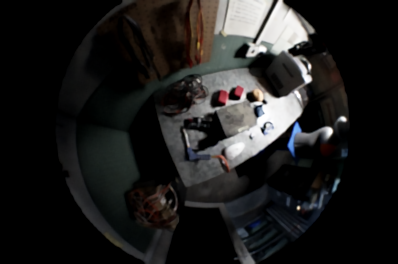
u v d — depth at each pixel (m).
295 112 0.544
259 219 0.902
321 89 0.389
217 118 0.435
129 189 0.450
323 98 0.402
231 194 1.148
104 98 0.266
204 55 0.356
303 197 0.305
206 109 0.491
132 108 0.505
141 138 0.952
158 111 0.476
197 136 0.463
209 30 0.216
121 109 0.439
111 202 0.204
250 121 0.422
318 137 0.273
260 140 0.476
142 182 0.515
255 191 1.160
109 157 0.409
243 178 1.207
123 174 0.481
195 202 1.075
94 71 0.114
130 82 0.314
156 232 0.314
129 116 0.566
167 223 0.326
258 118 0.501
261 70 0.592
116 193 0.299
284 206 0.611
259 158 1.261
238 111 0.427
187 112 0.483
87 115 0.225
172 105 0.486
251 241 0.439
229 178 1.202
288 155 1.307
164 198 0.485
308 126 0.901
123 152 0.604
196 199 1.111
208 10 0.118
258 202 1.107
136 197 0.325
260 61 0.523
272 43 0.305
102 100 0.264
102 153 0.349
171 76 0.433
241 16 0.145
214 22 0.178
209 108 0.493
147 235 0.213
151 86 0.428
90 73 0.101
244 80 0.549
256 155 1.268
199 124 0.451
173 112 0.479
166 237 0.310
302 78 0.258
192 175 0.424
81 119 0.189
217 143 0.420
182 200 0.682
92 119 0.285
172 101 0.471
